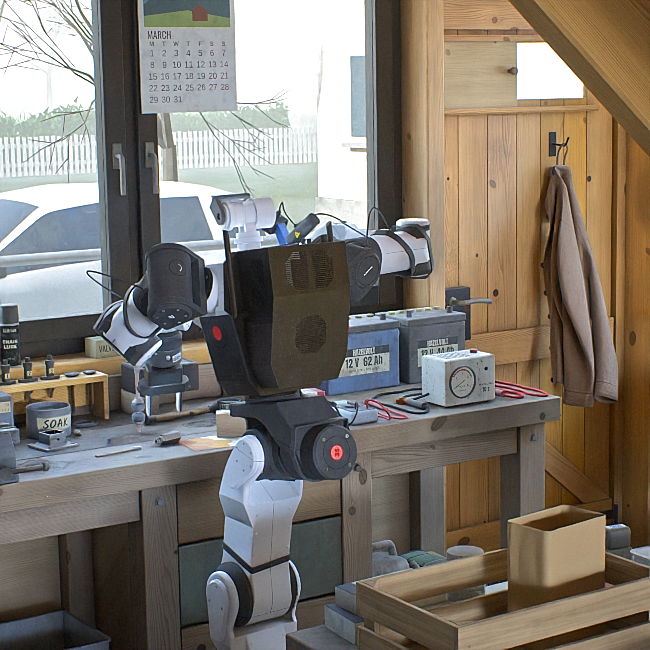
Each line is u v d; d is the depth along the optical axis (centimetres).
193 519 375.3
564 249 500.0
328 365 324.6
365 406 403.2
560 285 497.8
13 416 405.4
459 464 510.2
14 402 402.6
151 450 374.1
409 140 476.9
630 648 252.7
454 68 488.0
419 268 360.2
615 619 266.6
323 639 267.9
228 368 326.6
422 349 450.1
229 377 327.3
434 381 418.2
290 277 337.4
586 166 524.3
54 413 386.5
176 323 317.6
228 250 316.6
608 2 210.2
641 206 526.5
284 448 320.5
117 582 401.5
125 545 395.0
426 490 471.4
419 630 240.4
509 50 498.8
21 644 393.5
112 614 406.3
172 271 315.2
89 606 415.2
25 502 347.3
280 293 313.1
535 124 510.2
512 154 506.6
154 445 379.2
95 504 361.7
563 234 501.4
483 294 507.0
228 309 319.2
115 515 364.8
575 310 497.1
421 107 470.1
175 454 369.6
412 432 402.8
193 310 314.9
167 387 372.1
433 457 413.3
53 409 386.4
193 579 377.3
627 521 547.3
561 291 497.8
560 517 268.5
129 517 366.9
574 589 258.4
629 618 263.7
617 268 534.1
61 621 399.1
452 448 416.3
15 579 408.8
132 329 327.4
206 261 326.3
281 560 341.7
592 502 541.2
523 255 514.0
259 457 325.6
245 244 331.9
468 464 512.0
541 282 519.5
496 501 520.3
